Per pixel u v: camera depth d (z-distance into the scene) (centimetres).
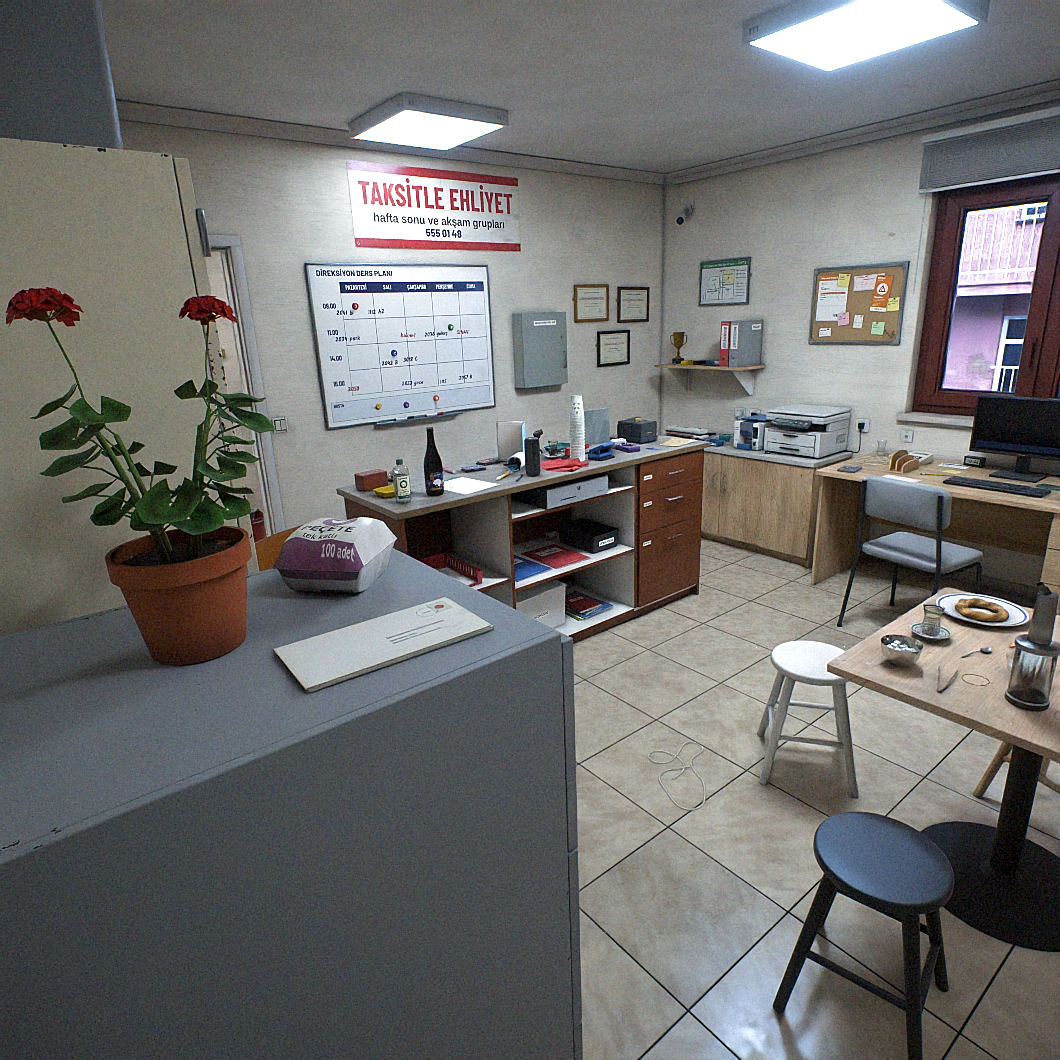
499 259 447.1
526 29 245.2
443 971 77.5
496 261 446.0
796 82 316.6
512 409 479.7
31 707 67.0
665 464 367.3
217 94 299.4
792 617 378.5
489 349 455.6
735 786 247.0
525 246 457.6
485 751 74.3
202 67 267.8
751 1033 162.9
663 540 380.1
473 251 433.8
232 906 59.2
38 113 84.5
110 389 87.7
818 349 457.0
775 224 461.7
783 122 385.2
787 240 457.5
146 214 86.1
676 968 179.8
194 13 221.8
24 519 84.9
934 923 163.1
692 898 200.9
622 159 461.4
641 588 376.9
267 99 308.8
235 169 340.2
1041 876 201.2
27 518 85.1
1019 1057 155.3
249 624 83.7
